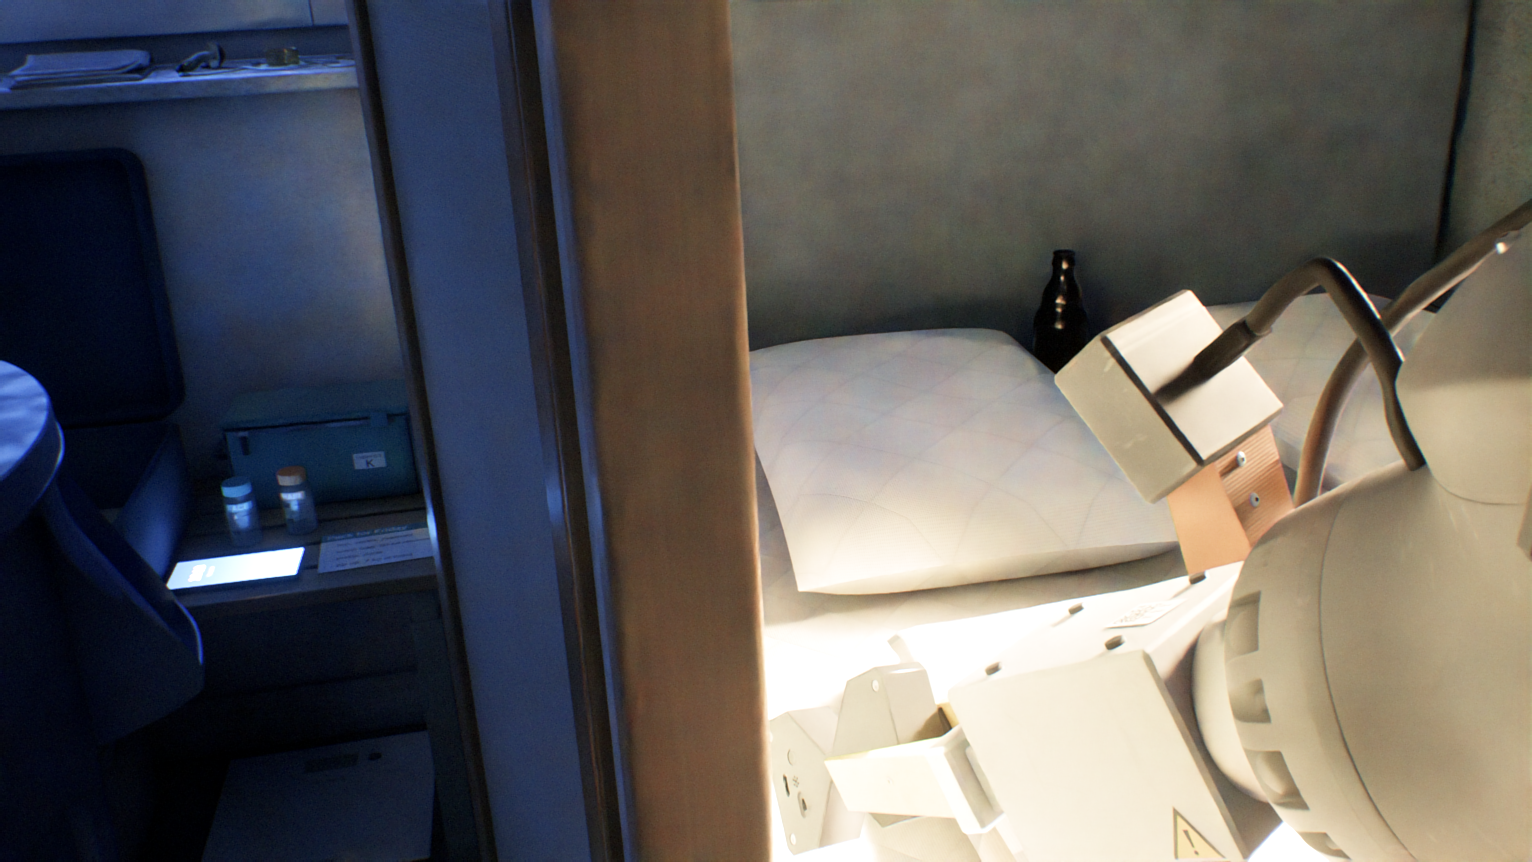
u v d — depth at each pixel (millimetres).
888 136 1862
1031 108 1893
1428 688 269
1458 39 2001
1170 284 2044
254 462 1762
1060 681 376
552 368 605
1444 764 270
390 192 991
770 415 1577
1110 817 381
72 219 1720
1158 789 363
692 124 167
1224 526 339
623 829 653
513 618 913
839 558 1286
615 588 189
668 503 185
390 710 2090
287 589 1582
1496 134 2026
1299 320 1763
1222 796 350
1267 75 1954
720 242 173
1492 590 251
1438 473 259
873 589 1316
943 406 1525
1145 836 373
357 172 1801
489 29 653
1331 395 346
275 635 2017
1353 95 1996
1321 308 1801
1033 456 1392
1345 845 304
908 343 1726
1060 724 382
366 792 1914
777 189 1855
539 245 583
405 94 880
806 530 1327
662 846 206
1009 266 1974
